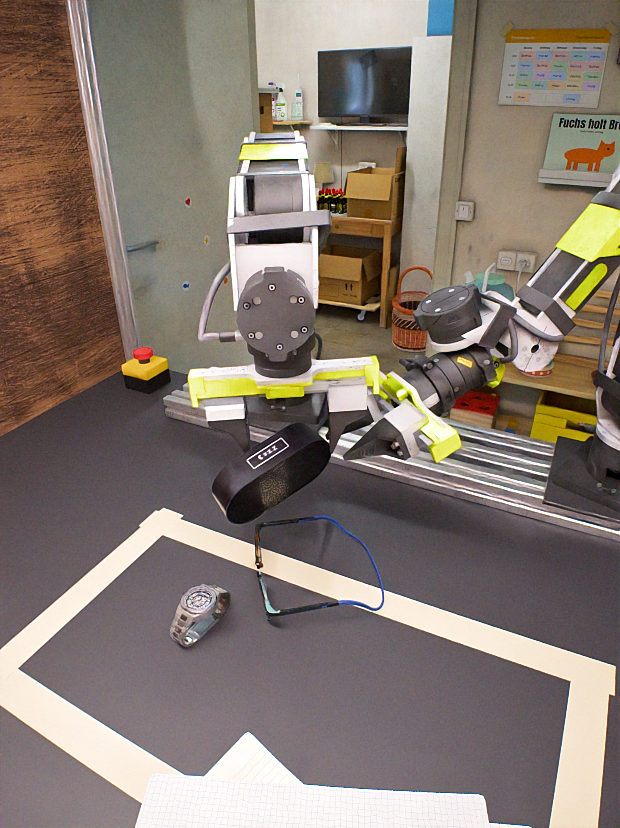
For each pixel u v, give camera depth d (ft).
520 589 2.188
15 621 2.070
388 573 2.280
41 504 2.694
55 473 2.923
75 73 3.156
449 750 1.634
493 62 5.472
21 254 3.128
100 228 3.599
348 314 13.816
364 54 11.683
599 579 2.221
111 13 4.886
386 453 1.959
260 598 2.173
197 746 1.656
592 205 1.970
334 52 11.957
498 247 6.273
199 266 6.810
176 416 3.395
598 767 1.568
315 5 12.062
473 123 5.821
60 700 1.785
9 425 3.305
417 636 2.004
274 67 13.150
